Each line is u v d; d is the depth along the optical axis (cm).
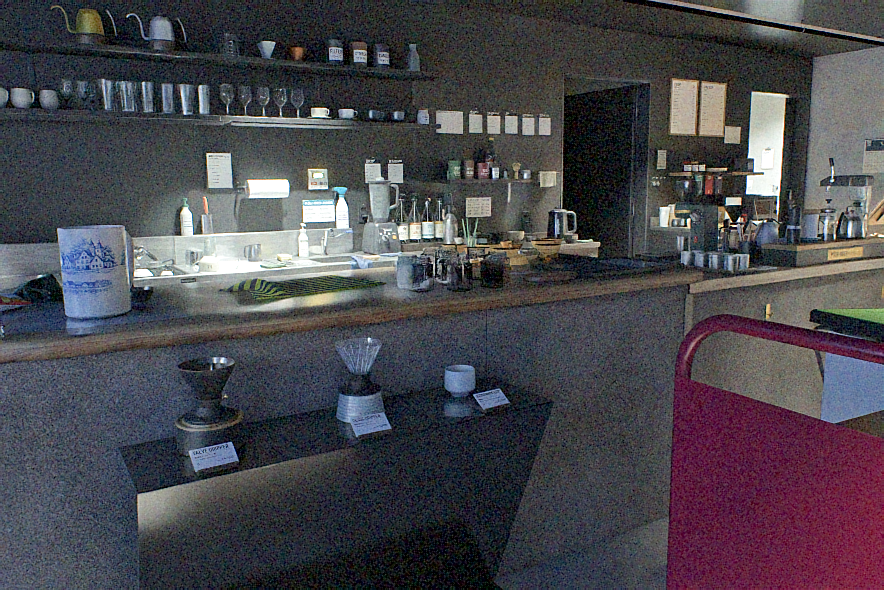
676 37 560.8
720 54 593.2
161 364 162.9
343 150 426.8
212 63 374.0
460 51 460.8
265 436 165.8
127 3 355.9
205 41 377.7
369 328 190.1
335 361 186.1
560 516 237.0
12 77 334.4
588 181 616.7
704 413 103.9
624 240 586.5
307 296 201.7
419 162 455.2
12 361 147.6
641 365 248.6
